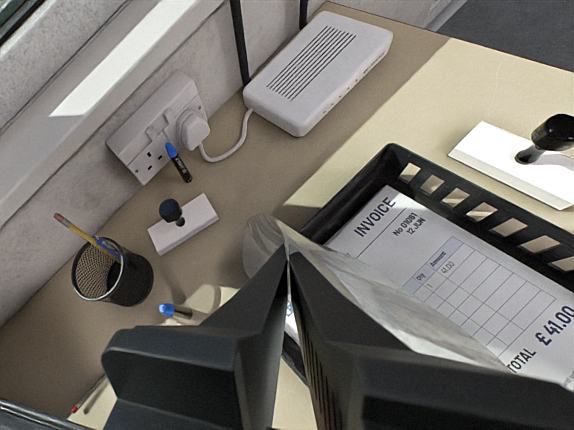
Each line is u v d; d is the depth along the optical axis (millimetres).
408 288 295
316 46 425
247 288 86
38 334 474
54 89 358
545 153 293
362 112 400
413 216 316
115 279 452
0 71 325
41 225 418
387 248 315
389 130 377
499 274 273
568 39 958
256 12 416
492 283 273
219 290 388
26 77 346
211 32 388
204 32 381
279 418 314
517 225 296
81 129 325
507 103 338
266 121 453
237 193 428
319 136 411
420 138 360
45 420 72
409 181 348
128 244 469
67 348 444
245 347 54
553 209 290
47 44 337
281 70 434
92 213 471
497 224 278
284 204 395
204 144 482
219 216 426
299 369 299
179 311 340
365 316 67
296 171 406
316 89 401
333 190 377
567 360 239
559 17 992
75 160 383
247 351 56
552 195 281
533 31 1007
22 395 445
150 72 334
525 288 263
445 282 286
